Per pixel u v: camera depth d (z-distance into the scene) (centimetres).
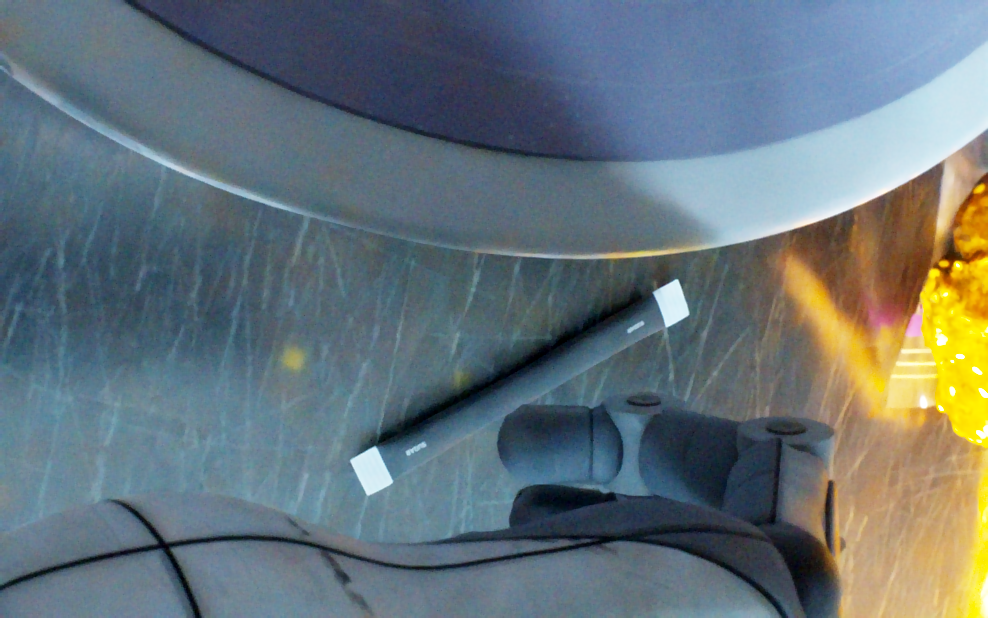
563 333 40.4
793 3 23.0
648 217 22.6
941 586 47.8
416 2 20.4
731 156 23.0
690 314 41.9
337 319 37.6
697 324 42.1
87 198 34.5
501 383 39.3
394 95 20.5
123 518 13.9
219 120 19.7
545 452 23.8
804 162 23.6
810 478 20.6
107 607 12.9
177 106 19.4
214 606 13.2
